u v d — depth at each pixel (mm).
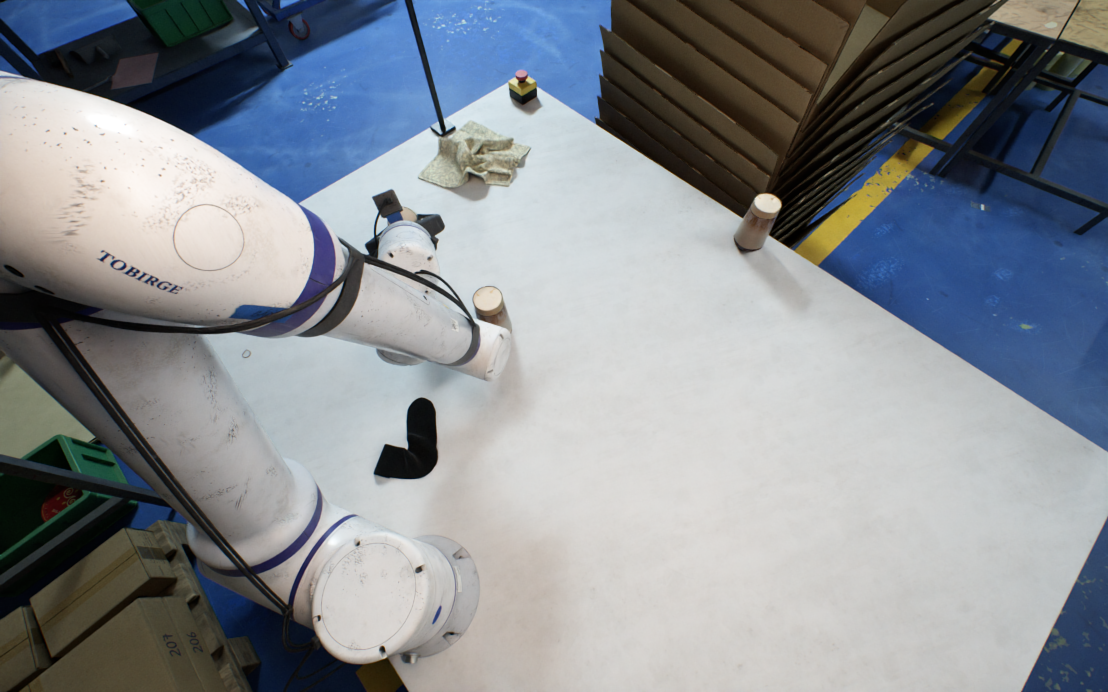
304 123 2639
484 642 824
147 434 416
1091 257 2038
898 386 1032
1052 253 2054
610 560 881
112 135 229
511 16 3115
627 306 1153
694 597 848
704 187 1468
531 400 1041
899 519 901
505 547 897
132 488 1478
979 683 776
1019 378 1778
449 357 684
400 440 1006
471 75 2811
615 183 1358
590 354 1092
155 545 1426
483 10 3161
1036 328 1879
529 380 1065
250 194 284
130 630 1191
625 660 805
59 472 1263
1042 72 2430
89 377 340
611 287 1182
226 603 1491
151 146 238
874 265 2051
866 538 886
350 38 3044
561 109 1527
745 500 926
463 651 819
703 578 862
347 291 387
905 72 1135
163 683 1135
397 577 622
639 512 921
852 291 1155
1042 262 2033
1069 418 1699
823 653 802
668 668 798
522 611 845
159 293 255
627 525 910
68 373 352
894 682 780
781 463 959
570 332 1122
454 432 1011
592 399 1038
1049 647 1373
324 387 1071
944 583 847
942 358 1061
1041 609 823
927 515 903
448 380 1071
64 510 1450
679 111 1352
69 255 225
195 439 449
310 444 1007
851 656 799
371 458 989
